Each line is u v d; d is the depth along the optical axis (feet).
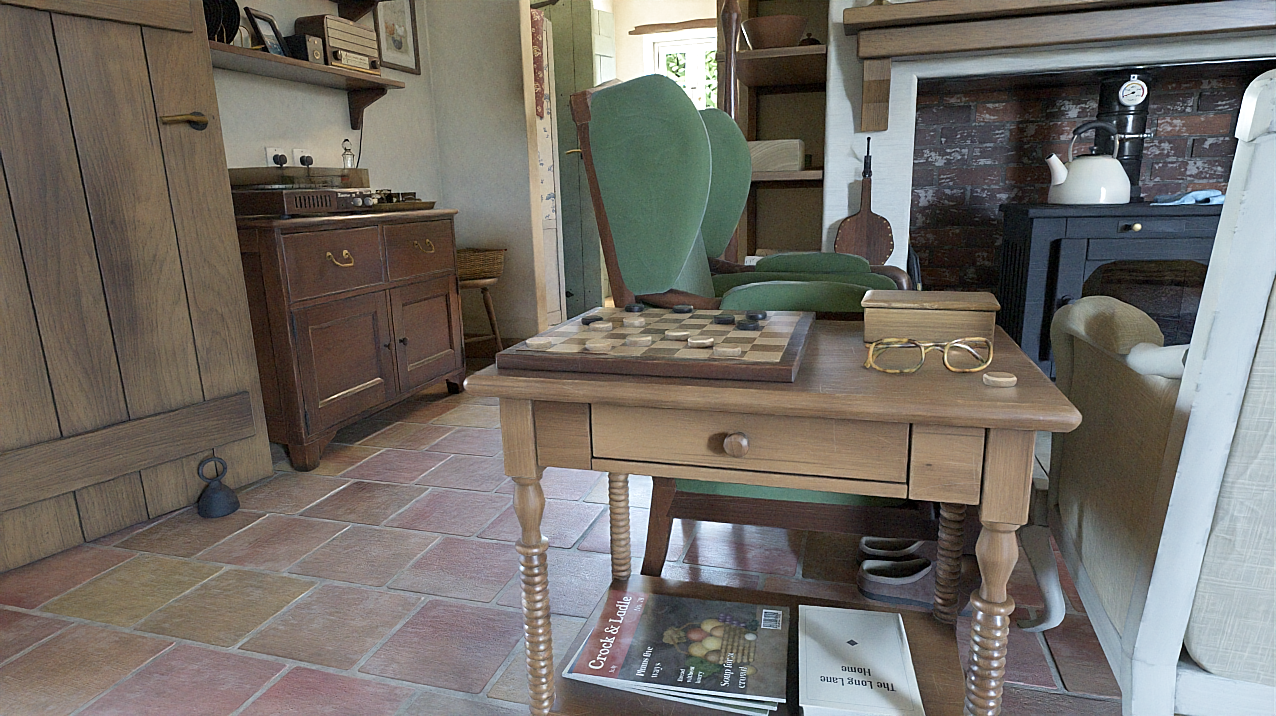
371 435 8.433
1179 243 6.145
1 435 5.331
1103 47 6.764
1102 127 6.570
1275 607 2.441
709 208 5.524
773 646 3.360
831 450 2.458
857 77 7.416
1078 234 6.447
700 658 3.289
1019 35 6.626
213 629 4.709
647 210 3.876
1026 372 2.525
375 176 10.182
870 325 3.031
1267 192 1.964
